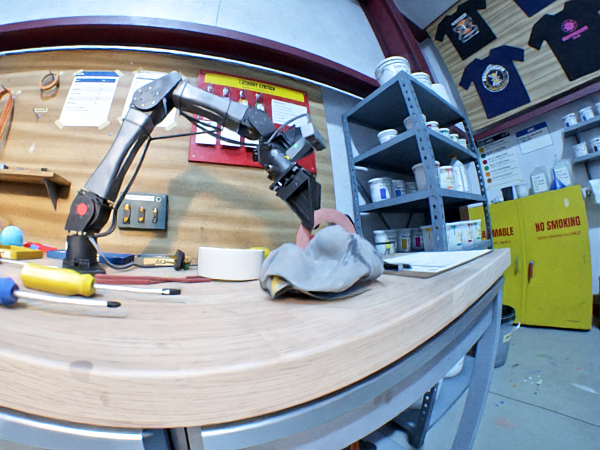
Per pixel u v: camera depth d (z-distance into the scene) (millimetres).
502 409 354
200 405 83
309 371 107
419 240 991
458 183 821
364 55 1525
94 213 334
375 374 128
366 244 243
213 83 886
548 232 800
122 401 70
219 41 903
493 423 319
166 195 716
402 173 1252
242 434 85
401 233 964
